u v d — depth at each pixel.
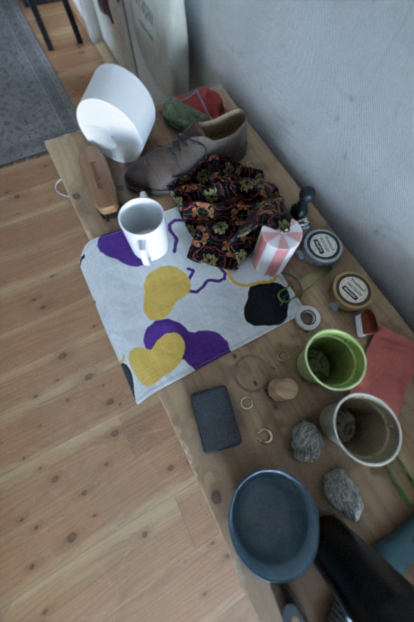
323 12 0.431
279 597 0.338
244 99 0.682
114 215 0.560
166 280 0.523
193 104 0.640
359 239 0.547
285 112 0.577
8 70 1.766
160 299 0.510
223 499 0.410
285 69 0.533
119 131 0.543
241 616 0.941
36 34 1.887
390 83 0.387
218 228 0.546
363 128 0.443
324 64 0.459
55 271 1.336
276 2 0.496
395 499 0.417
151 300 0.509
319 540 0.355
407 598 0.252
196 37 0.760
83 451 1.083
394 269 0.505
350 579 0.294
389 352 0.486
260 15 0.537
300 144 0.578
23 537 0.994
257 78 0.611
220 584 0.964
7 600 0.944
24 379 1.167
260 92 0.620
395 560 0.375
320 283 0.532
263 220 0.450
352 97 0.439
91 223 0.563
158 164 0.558
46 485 1.044
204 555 0.987
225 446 0.405
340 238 0.594
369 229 0.515
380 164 0.443
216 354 0.480
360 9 0.387
